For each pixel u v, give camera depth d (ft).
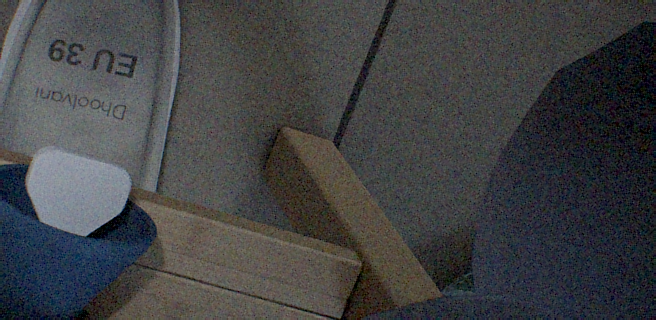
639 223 0.218
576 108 0.240
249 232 2.338
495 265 0.243
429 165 2.980
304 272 2.373
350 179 2.723
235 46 2.836
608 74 0.244
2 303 2.156
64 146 2.774
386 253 2.434
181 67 2.828
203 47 2.825
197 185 2.901
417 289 2.336
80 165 2.132
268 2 2.824
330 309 2.400
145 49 2.747
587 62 0.252
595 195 0.226
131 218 2.225
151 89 2.769
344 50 2.879
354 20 2.866
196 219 2.314
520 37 2.939
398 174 2.973
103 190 2.149
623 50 0.251
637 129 0.227
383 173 2.967
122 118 2.778
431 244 3.030
